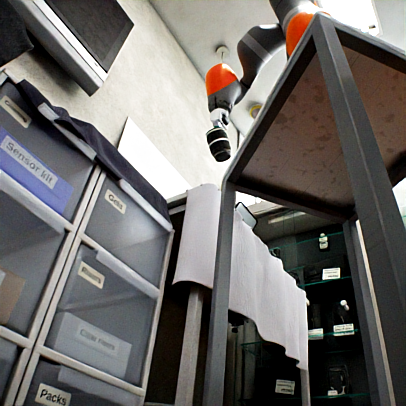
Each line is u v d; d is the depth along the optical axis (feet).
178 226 3.732
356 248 2.803
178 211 3.406
